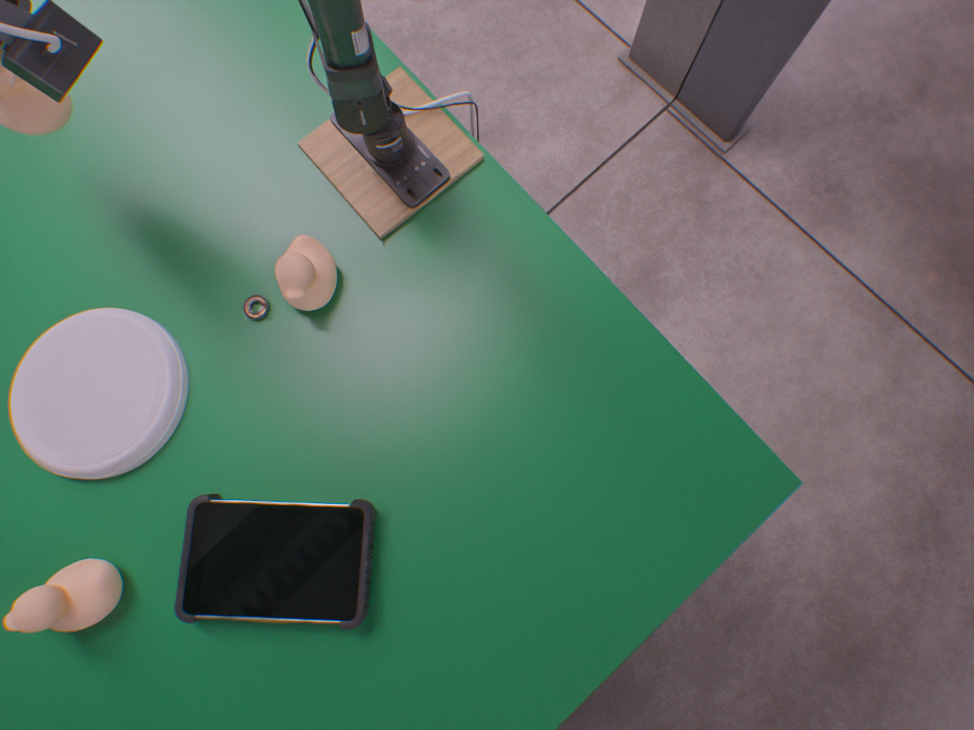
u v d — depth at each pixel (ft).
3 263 2.507
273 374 2.393
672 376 2.381
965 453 4.727
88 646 2.171
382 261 2.499
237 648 2.166
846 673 4.376
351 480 2.298
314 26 1.950
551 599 2.196
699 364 4.903
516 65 5.551
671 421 2.341
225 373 2.395
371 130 2.280
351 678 2.141
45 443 2.250
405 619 2.184
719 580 4.526
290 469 2.308
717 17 4.452
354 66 1.935
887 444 4.747
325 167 2.559
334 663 2.153
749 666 4.391
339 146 2.581
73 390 2.295
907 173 5.278
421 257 2.502
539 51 5.583
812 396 4.837
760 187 5.256
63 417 2.271
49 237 2.533
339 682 2.138
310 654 2.160
